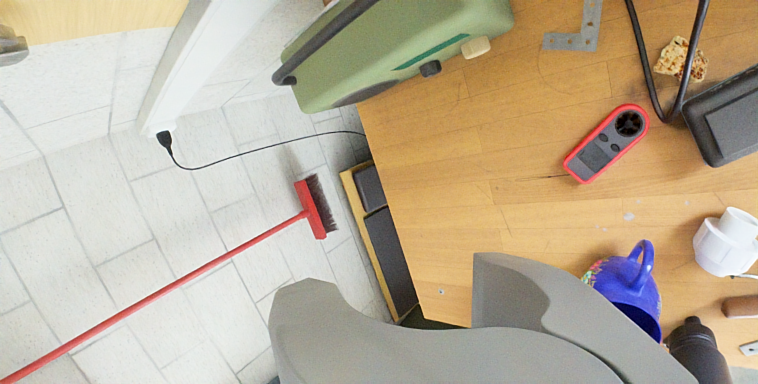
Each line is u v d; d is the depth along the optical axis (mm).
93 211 746
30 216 612
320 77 361
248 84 903
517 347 61
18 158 556
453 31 253
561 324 67
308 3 502
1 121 369
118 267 788
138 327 812
